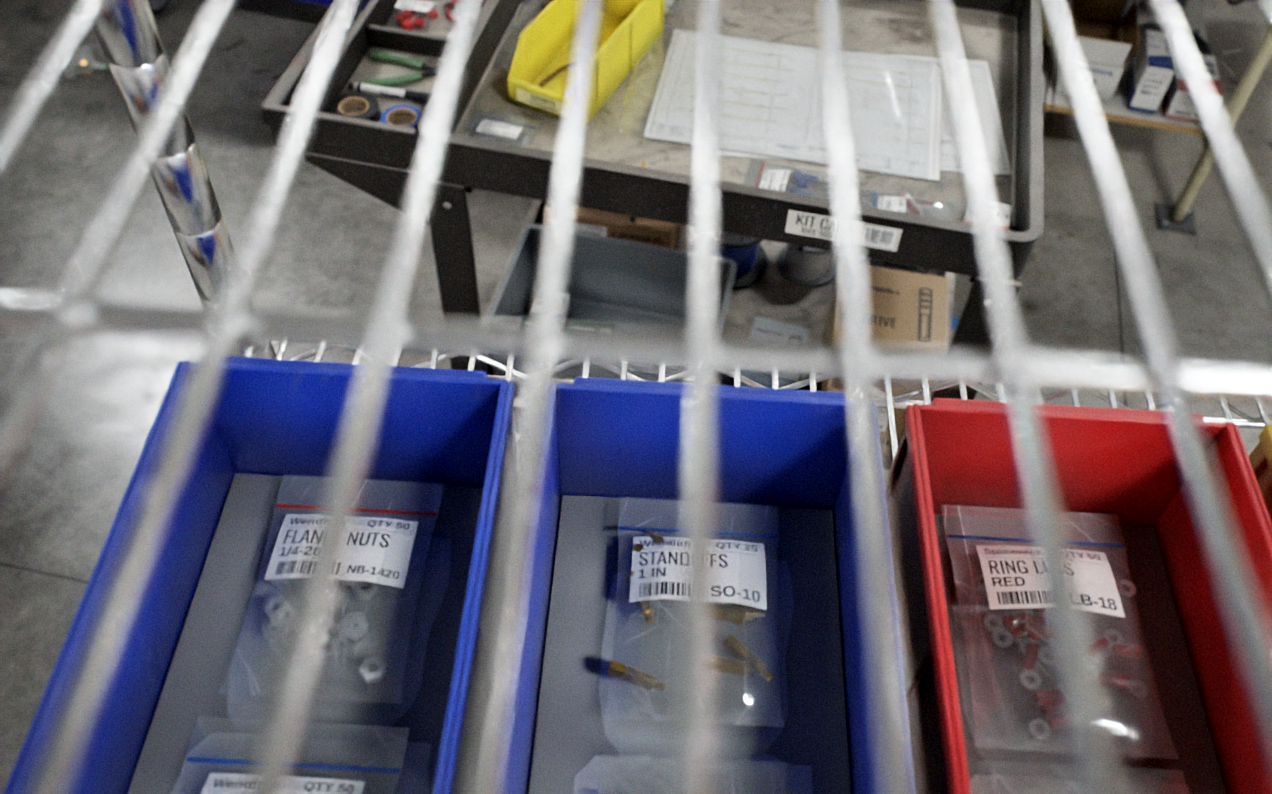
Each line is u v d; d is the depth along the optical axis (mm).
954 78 202
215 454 527
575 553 534
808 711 491
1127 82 2711
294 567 494
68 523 2100
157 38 506
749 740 479
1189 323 2565
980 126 1724
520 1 1870
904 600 490
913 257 1529
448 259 1720
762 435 513
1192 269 2677
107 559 429
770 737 482
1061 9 217
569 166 181
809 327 2209
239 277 162
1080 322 2550
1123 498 542
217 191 2684
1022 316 2554
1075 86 202
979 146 191
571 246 2119
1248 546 472
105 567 427
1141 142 2972
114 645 128
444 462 539
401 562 501
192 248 590
